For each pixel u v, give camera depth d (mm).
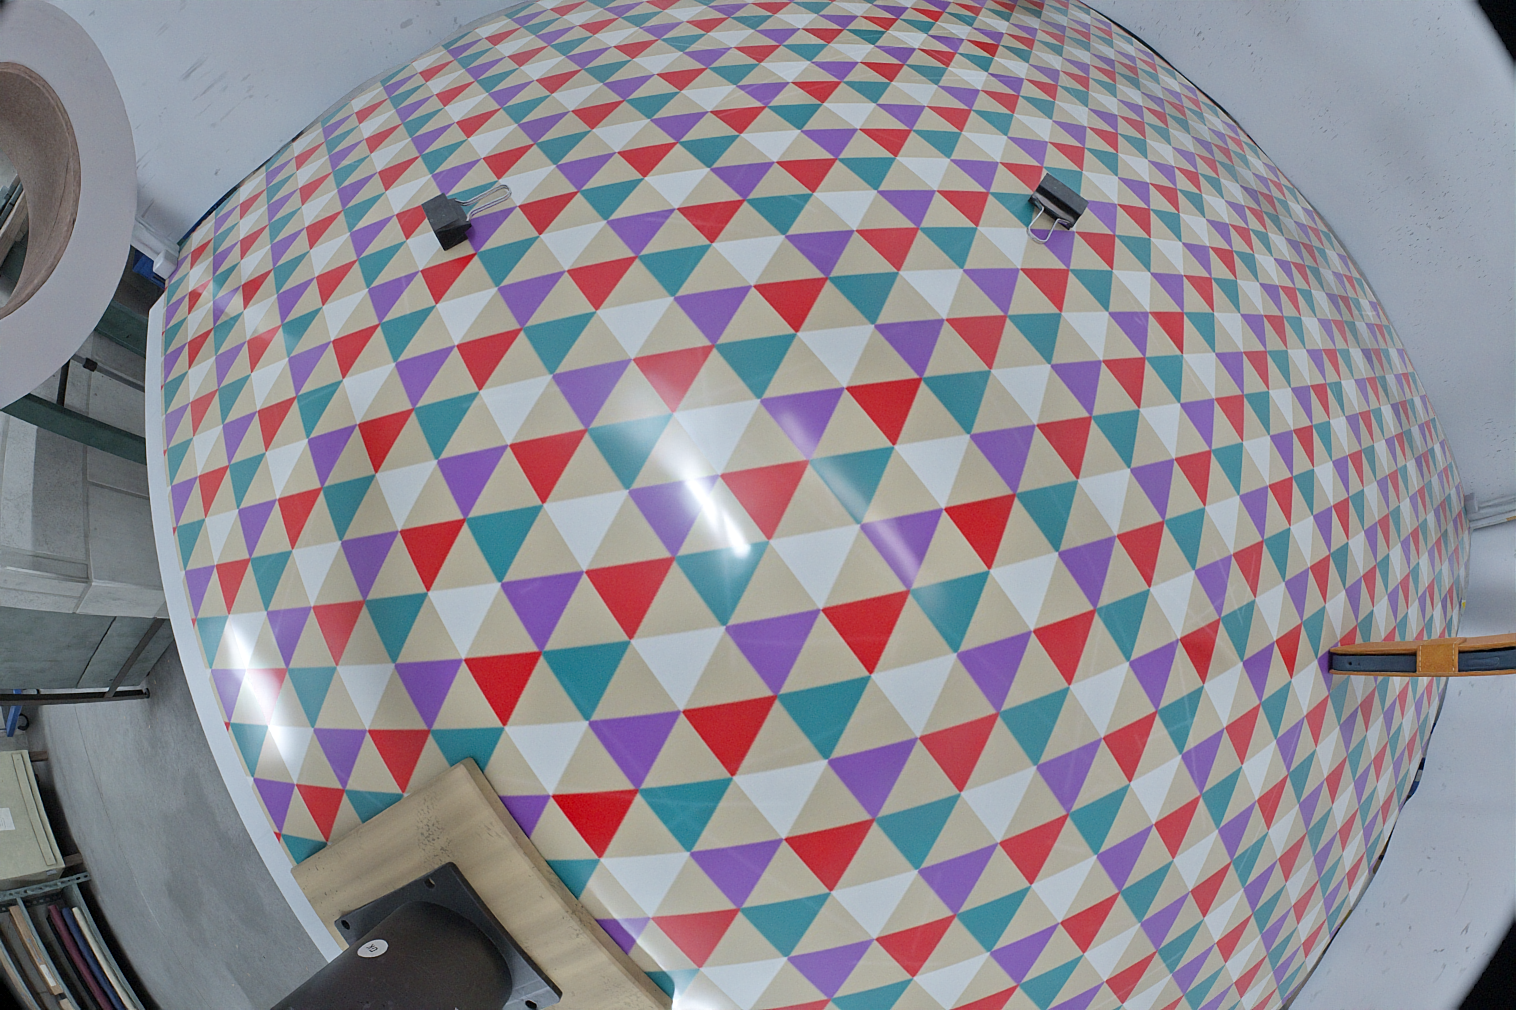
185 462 193
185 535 182
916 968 141
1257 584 178
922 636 176
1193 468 193
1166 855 147
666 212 224
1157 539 185
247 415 199
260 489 189
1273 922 124
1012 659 173
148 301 828
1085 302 215
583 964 133
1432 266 161
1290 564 180
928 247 220
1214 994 116
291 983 611
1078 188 238
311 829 149
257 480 190
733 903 151
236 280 225
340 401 200
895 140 241
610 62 263
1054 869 150
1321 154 224
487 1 286
